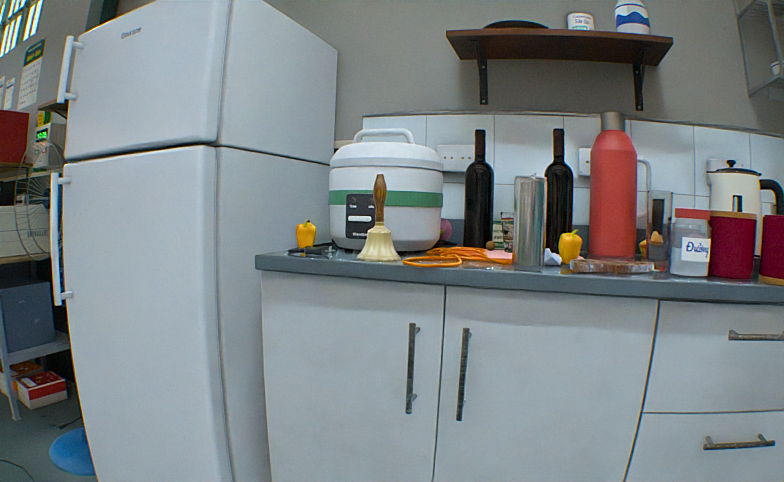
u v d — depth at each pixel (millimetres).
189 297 883
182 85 856
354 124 1418
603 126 1053
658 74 1089
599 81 1155
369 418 879
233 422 972
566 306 738
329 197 1057
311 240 976
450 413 822
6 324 1592
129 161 924
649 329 689
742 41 959
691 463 663
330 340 893
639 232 1141
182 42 851
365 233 963
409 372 796
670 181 1105
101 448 1076
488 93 1270
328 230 1397
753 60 962
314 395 917
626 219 1017
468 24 1268
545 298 750
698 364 657
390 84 1368
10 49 2338
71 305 1052
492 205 1136
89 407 1071
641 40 930
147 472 1005
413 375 800
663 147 1103
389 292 844
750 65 969
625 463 711
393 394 858
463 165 1276
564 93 1195
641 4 959
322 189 1343
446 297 809
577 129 1187
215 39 836
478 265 823
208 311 893
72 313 1054
